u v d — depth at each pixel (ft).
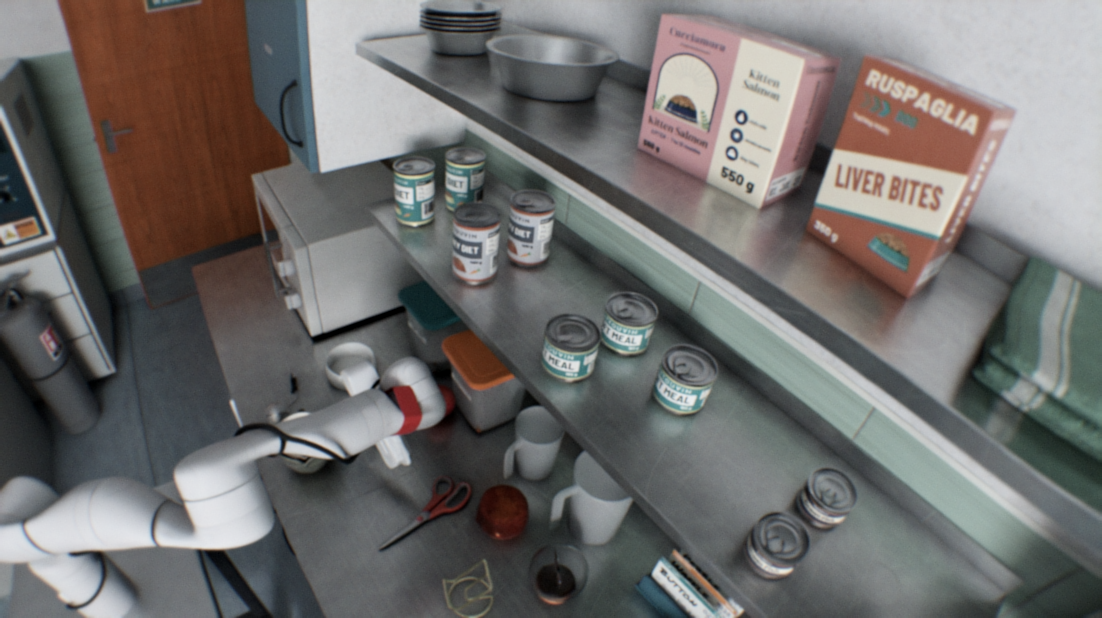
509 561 3.038
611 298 2.628
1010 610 1.644
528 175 3.453
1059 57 1.148
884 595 1.650
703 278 2.560
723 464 2.118
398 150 3.662
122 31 6.110
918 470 1.888
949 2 1.325
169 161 7.596
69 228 6.656
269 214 4.350
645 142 1.814
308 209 4.241
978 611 1.576
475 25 2.589
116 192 7.231
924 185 1.153
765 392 2.435
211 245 8.833
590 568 3.043
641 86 2.463
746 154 1.540
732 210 1.548
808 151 1.622
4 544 1.733
